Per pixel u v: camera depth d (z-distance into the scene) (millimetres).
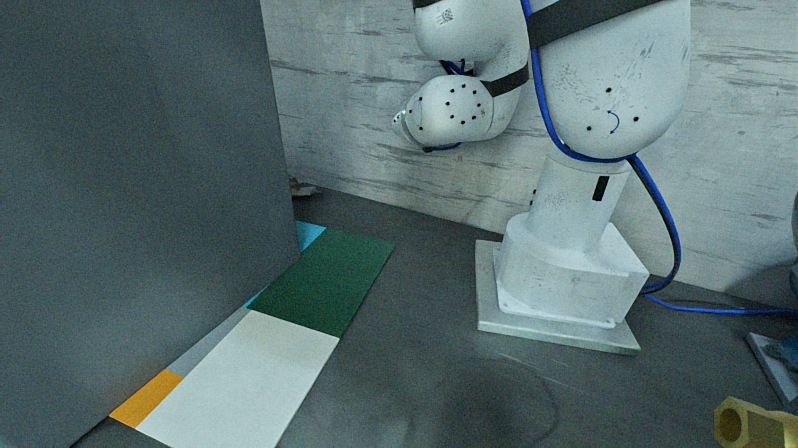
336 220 567
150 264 274
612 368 335
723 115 370
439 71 485
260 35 313
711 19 340
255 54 314
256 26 307
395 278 442
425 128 370
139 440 263
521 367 332
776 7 317
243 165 334
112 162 231
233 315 373
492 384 315
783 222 391
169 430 267
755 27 329
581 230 331
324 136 638
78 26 198
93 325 247
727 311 404
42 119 194
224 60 287
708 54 352
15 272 200
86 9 199
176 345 317
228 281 356
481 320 364
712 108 371
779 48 328
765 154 370
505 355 343
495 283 419
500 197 535
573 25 184
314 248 489
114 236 244
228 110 303
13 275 200
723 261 437
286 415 280
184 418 275
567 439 275
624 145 207
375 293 416
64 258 220
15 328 207
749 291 440
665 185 426
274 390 299
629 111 192
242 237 358
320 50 555
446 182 567
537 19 195
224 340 343
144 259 269
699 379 327
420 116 369
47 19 185
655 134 202
